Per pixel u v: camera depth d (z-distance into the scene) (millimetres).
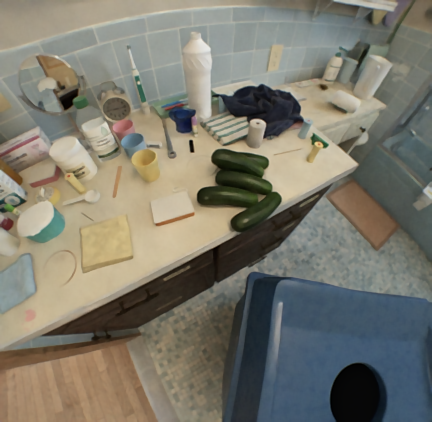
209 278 814
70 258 383
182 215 420
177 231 422
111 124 618
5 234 352
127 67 530
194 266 540
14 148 451
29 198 459
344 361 330
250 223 394
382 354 332
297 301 371
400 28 833
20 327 305
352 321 358
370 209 1494
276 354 325
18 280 339
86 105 386
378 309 357
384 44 918
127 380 905
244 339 450
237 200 423
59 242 400
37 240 378
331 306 365
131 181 491
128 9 406
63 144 413
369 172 1513
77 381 877
